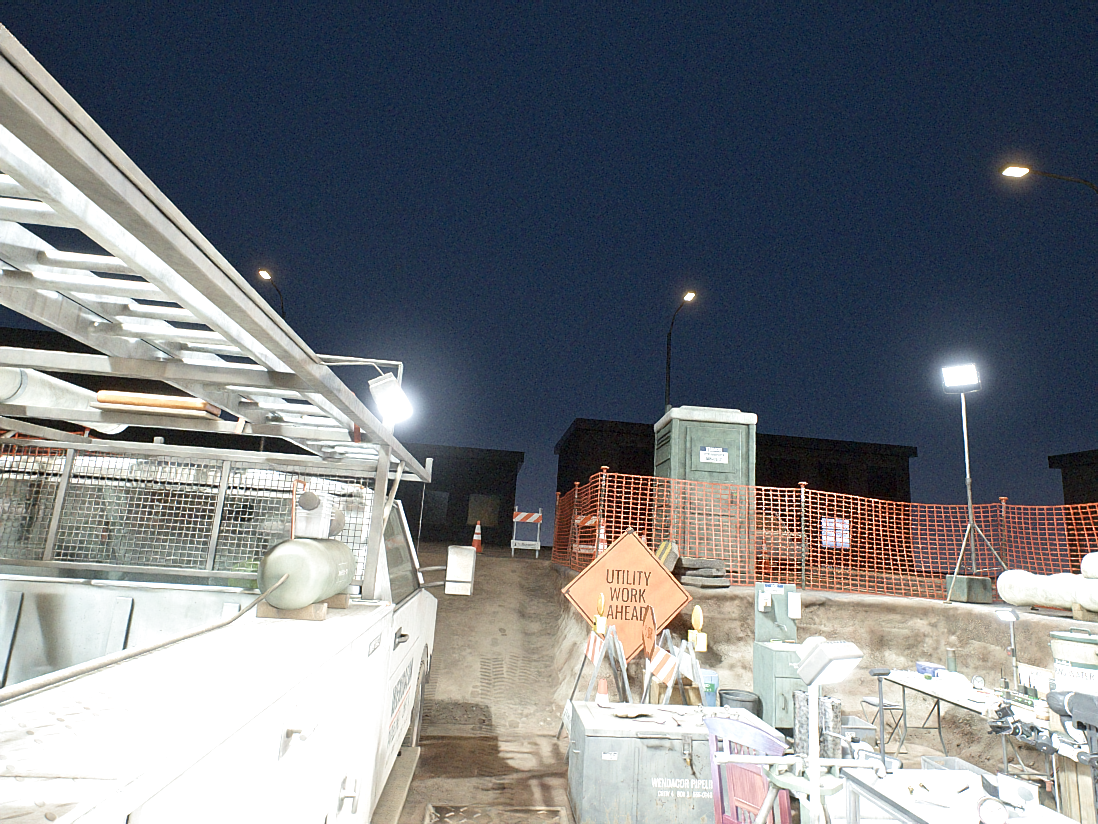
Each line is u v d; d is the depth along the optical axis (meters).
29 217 0.922
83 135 0.623
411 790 4.253
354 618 1.997
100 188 0.675
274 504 2.525
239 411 2.398
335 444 3.289
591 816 3.578
